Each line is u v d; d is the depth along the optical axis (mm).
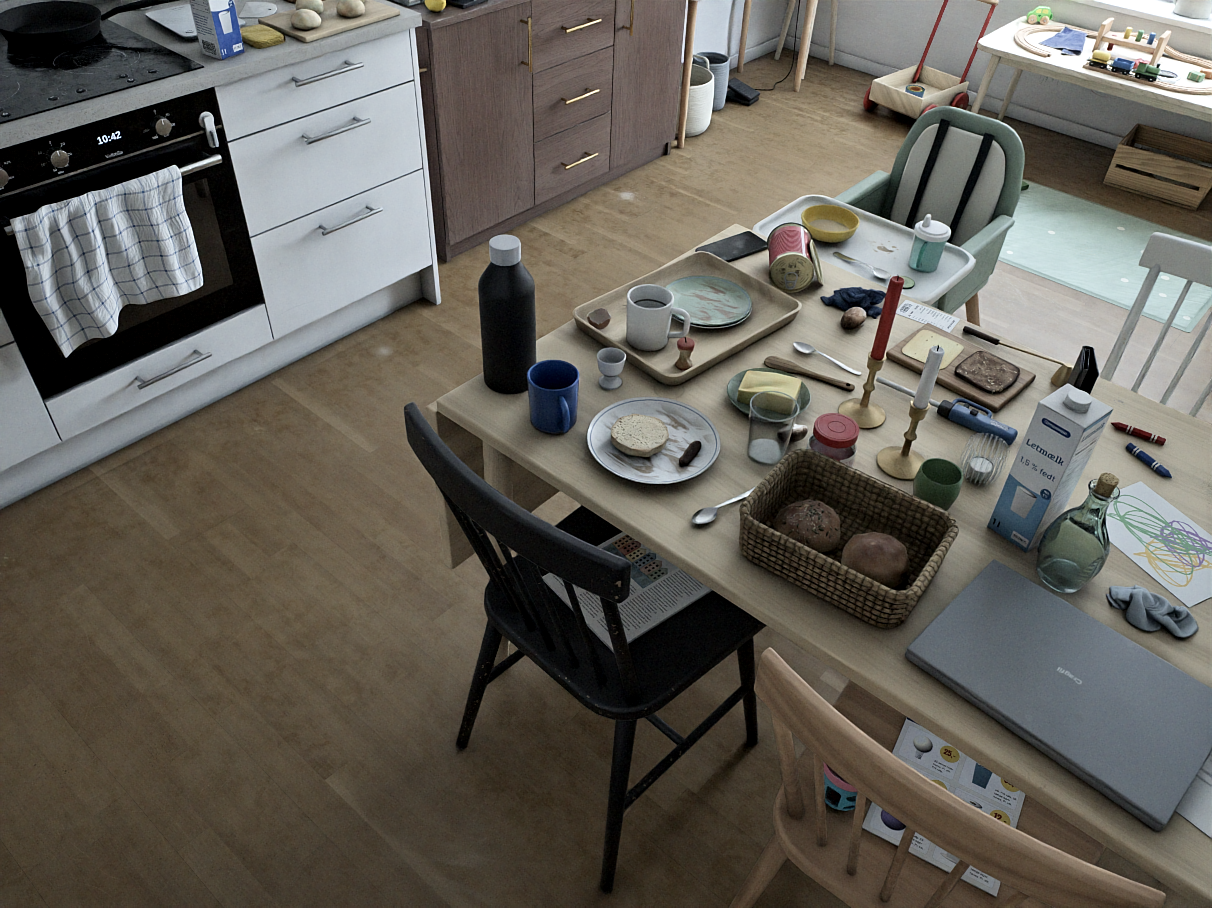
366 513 2447
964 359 1715
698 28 4483
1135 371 3023
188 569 2290
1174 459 1568
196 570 2288
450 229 3265
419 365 2914
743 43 4684
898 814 997
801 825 1384
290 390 2803
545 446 1537
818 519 1362
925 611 1314
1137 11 3941
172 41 2339
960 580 1358
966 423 1601
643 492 1467
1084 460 1322
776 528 1384
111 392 2417
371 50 2528
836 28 4841
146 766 1912
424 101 3010
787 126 4320
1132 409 1663
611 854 1707
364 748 1957
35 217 2025
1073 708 1179
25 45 2244
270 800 1868
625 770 1607
